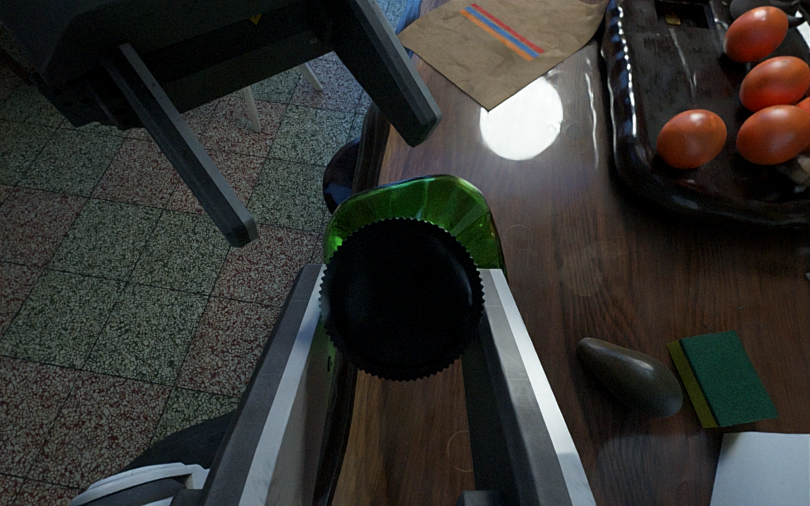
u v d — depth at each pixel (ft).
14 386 3.841
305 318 0.248
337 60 5.889
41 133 5.193
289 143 5.196
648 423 1.476
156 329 4.106
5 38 5.966
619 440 1.450
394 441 1.435
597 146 2.046
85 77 0.362
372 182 1.975
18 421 3.709
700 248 1.799
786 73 1.744
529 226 1.833
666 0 2.401
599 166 1.991
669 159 1.719
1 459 3.572
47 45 0.325
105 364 3.945
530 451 0.175
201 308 4.211
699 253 1.788
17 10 0.325
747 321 1.654
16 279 4.314
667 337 1.619
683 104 1.985
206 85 0.475
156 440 3.661
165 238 4.562
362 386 1.515
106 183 4.874
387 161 1.980
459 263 0.231
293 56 0.531
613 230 1.832
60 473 3.533
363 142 2.283
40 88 0.352
